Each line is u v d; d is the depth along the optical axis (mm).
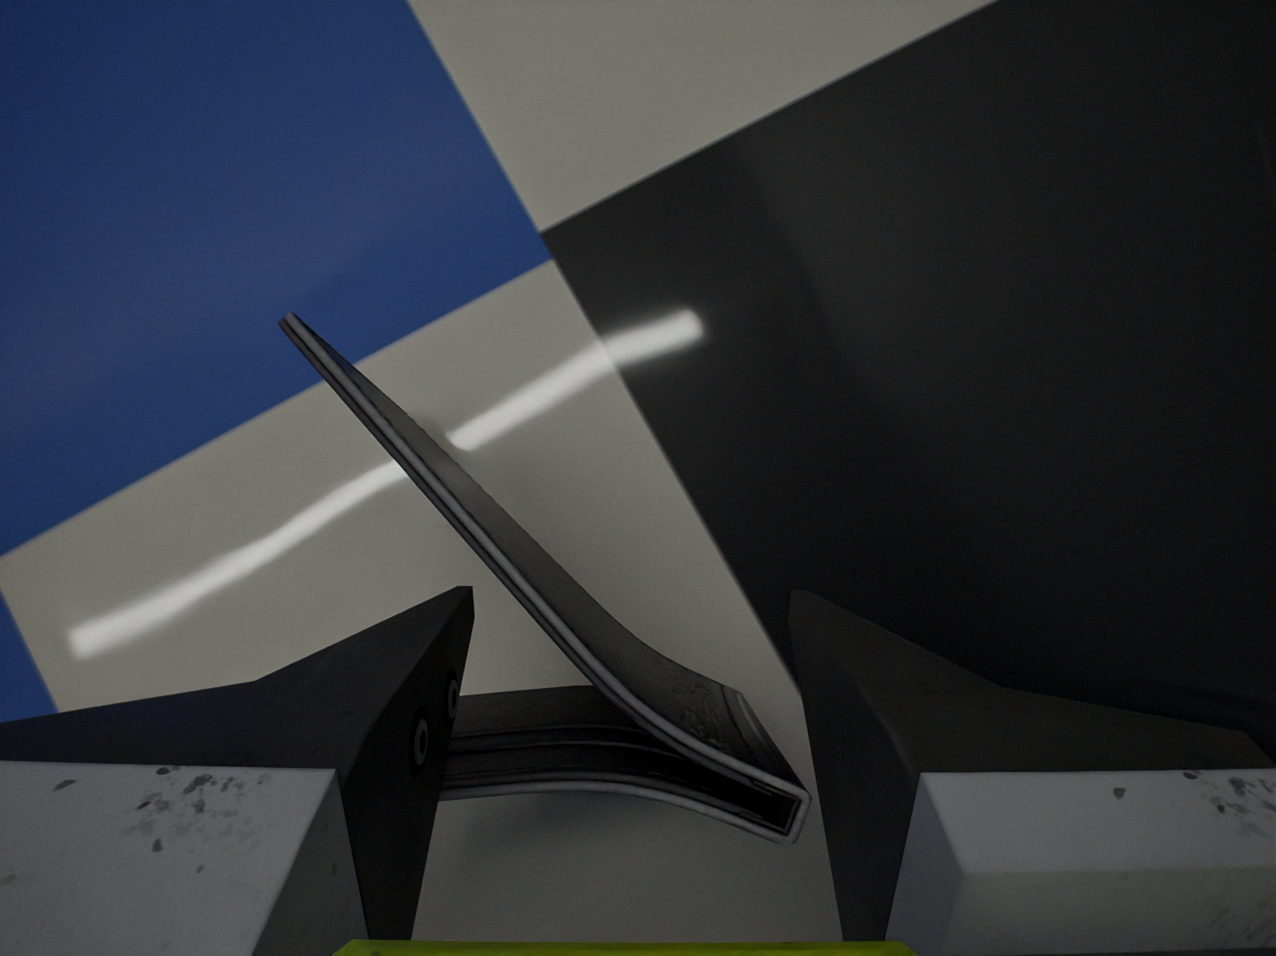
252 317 196
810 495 197
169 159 200
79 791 70
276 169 200
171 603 189
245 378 195
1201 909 67
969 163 206
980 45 210
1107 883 65
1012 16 211
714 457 197
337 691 91
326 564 191
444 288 199
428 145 202
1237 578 198
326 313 197
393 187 201
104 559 190
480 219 201
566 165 203
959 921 67
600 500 195
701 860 188
